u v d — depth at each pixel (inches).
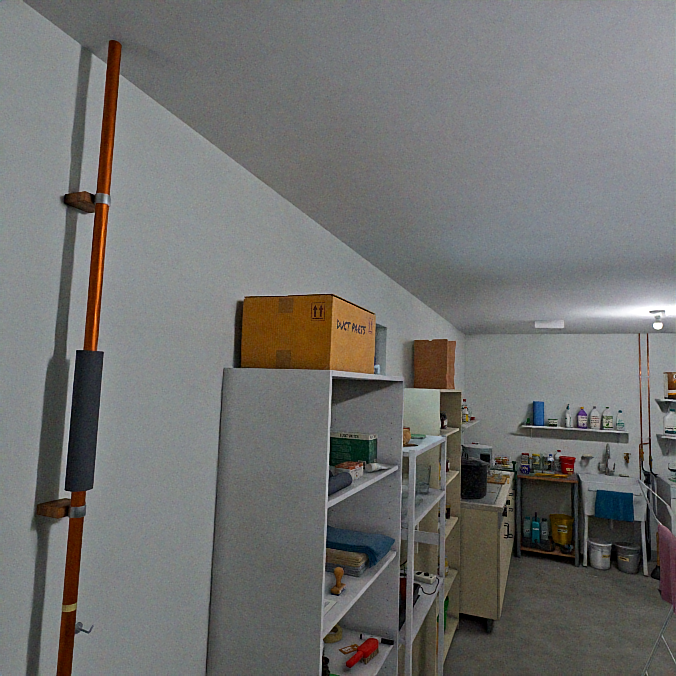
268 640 52.05
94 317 37.25
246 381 56.21
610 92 43.77
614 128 49.70
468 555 144.78
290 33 37.76
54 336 37.65
